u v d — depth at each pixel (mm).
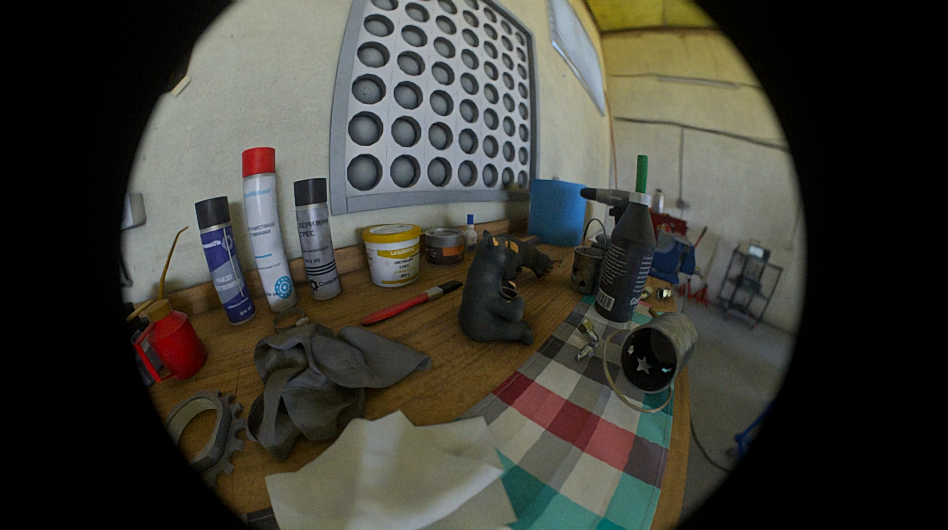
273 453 66
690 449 312
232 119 180
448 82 578
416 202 566
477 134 692
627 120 1963
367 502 54
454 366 220
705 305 1448
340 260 438
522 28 617
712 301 1462
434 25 407
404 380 195
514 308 239
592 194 545
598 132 1758
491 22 529
